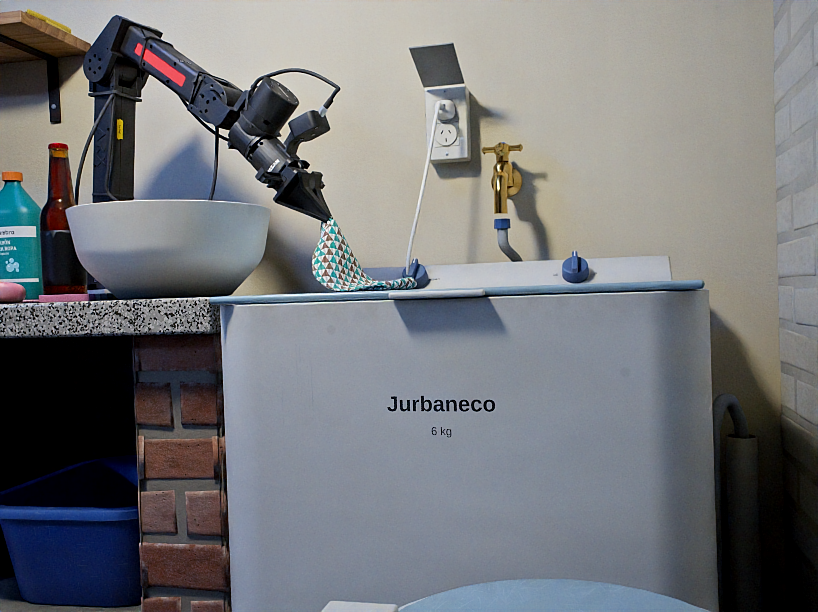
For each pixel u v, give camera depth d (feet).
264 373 2.836
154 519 3.317
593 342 2.563
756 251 4.343
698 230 4.409
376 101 4.816
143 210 3.154
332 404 2.780
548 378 2.601
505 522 2.650
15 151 5.419
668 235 4.447
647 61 4.443
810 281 3.682
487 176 4.673
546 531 2.619
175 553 3.292
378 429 2.743
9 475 4.956
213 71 5.060
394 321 2.717
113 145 4.269
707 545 2.591
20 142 5.407
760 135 4.320
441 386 2.686
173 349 3.268
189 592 3.296
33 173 5.392
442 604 2.055
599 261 4.125
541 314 2.599
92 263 3.305
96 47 4.204
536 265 4.194
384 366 2.731
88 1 5.250
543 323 2.599
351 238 4.882
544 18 4.567
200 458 3.261
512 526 2.645
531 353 2.611
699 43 4.377
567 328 2.581
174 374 3.280
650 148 4.454
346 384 2.765
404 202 4.796
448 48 4.211
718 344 4.404
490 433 2.652
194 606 3.283
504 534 2.652
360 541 2.772
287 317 2.808
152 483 3.320
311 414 2.799
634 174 4.478
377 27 4.799
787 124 4.024
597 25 4.500
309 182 3.822
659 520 2.539
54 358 5.402
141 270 3.240
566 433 2.593
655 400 2.529
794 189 3.927
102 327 3.225
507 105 4.632
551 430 2.604
